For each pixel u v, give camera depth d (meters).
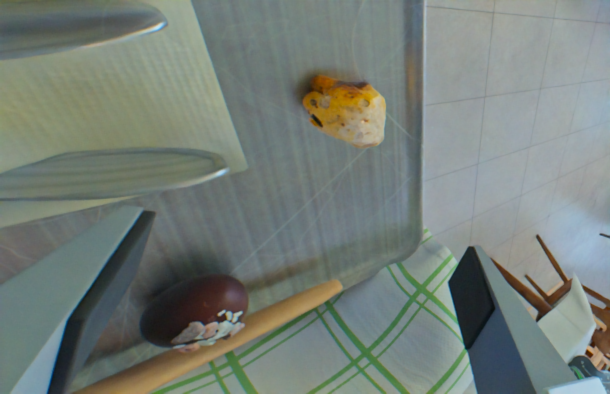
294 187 0.204
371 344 0.259
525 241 2.327
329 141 0.207
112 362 0.175
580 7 1.617
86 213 0.144
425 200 1.428
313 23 0.174
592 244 3.564
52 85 0.120
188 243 0.176
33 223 0.134
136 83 0.134
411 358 0.258
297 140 0.193
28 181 0.120
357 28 0.190
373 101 0.188
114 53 0.126
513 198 1.952
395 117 0.233
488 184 1.710
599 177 2.829
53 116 0.123
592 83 2.031
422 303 0.269
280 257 0.217
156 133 0.146
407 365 0.255
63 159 0.128
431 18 1.079
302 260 0.230
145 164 0.143
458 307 0.129
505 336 0.108
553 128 1.932
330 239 0.239
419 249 0.311
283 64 0.172
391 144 0.241
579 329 1.736
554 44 1.597
